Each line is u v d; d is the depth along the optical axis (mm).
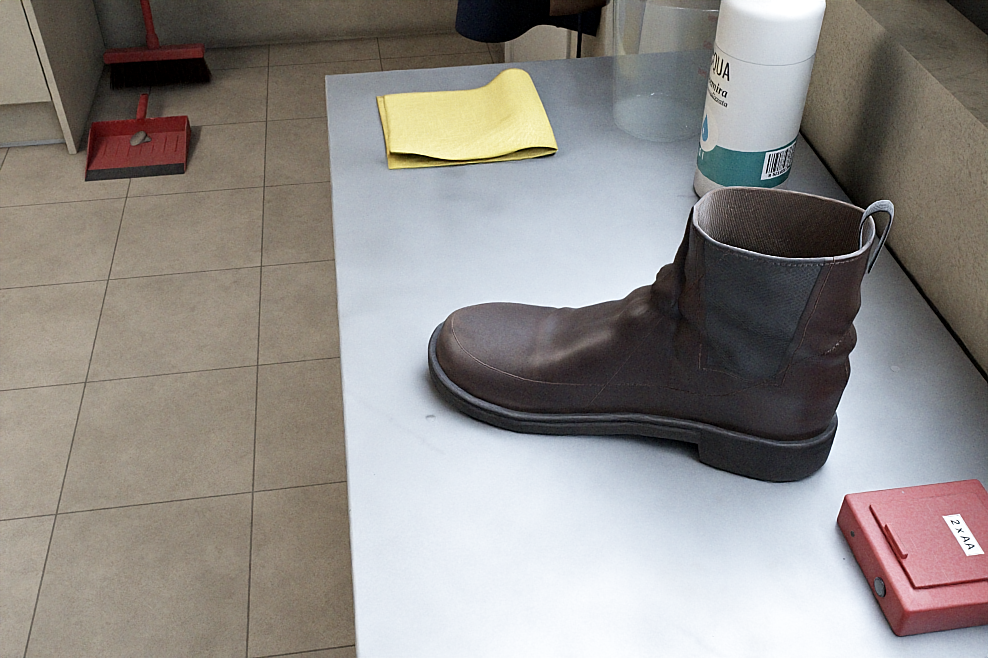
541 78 1145
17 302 2194
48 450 1869
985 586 601
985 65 837
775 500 684
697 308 635
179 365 2042
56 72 2544
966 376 775
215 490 1796
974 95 799
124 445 1878
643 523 669
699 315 635
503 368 719
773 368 636
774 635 606
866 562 632
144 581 1652
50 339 2103
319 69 3021
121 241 2364
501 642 603
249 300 2199
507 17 1804
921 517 635
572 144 1036
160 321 2146
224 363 2047
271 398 1971
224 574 1662
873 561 622
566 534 663
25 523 1742
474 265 882
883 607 615
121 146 2680
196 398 1971
